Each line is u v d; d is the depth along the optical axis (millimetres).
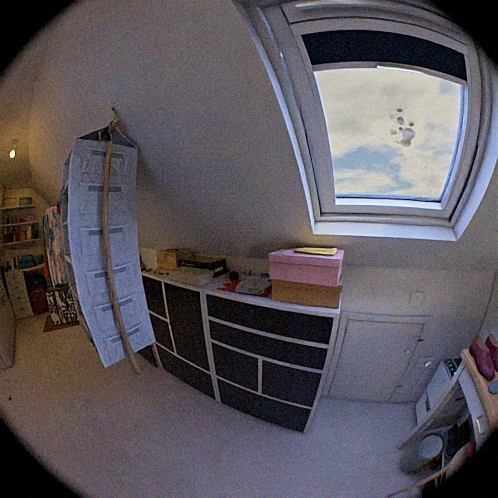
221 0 152
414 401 742
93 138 531
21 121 373
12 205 1237
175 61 329
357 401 991
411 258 752
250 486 408
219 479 451
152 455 529
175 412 967
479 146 226
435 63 142
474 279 576
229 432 846
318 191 801
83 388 869
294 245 1005
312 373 757
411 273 821
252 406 976
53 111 444
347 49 265
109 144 508
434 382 604
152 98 450
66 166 549
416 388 763
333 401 1057
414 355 793
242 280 1087
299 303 796
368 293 959
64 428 353
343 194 805
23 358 681
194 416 961
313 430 817
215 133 550
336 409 968
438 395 484
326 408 1000
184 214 1064
